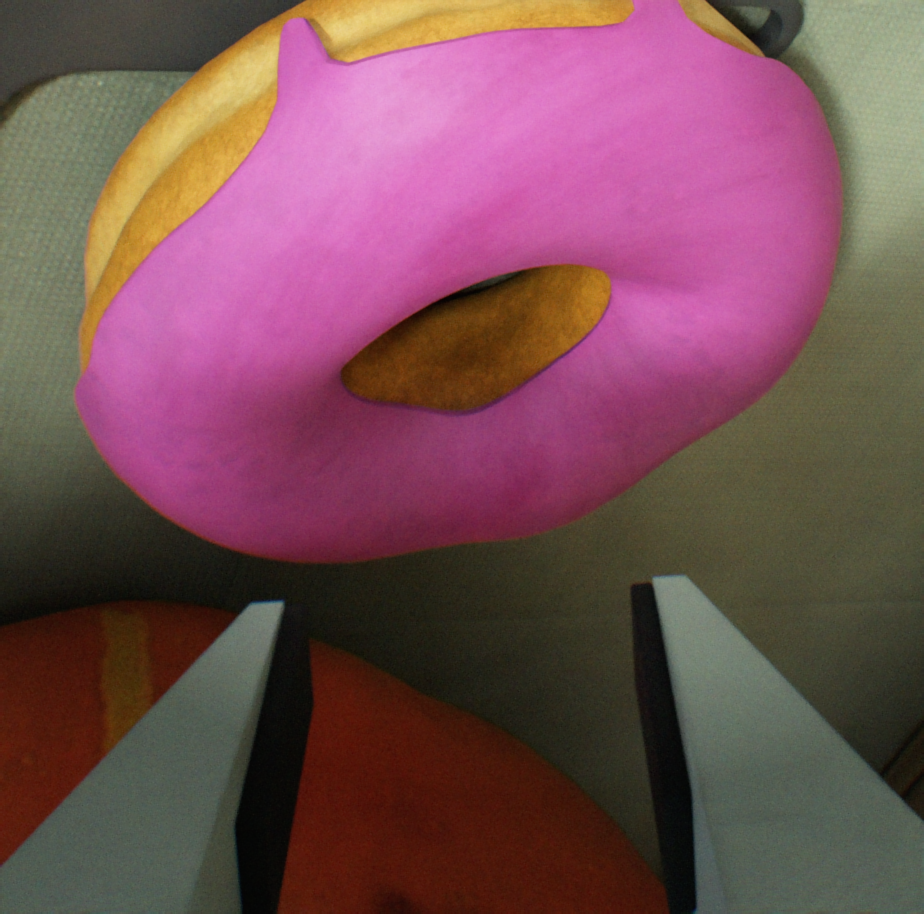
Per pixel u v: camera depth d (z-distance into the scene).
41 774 0.239
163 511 0.242
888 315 0.325
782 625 0.382
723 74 0.224
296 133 0.211
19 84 0.230
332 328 0.218
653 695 0.142
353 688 0.270
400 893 0.239
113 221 0.232
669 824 0.130
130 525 0.298
